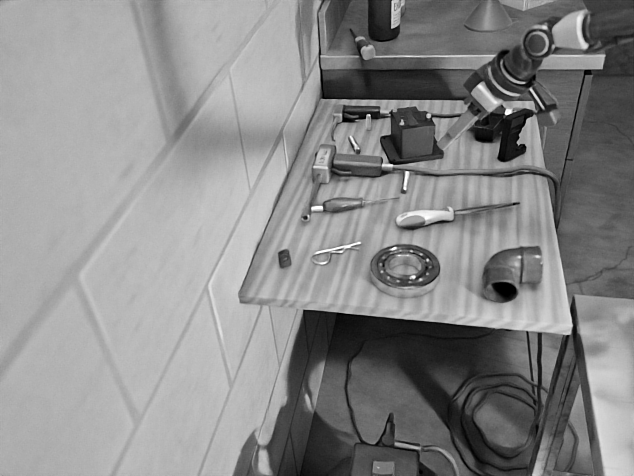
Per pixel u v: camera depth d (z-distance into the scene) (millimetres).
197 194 789
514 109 1345
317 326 1697
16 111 452
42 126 481
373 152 1285
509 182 1156
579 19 757
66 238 521
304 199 1169
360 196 1161
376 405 1734
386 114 1393
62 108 505
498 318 888
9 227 452
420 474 1079
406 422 1684
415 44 1466
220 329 911
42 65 477
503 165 1203
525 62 827
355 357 1876
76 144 527
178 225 738
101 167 567
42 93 479
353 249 1036
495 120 1254
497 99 876
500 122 1255
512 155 1211
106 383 602
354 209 1129
